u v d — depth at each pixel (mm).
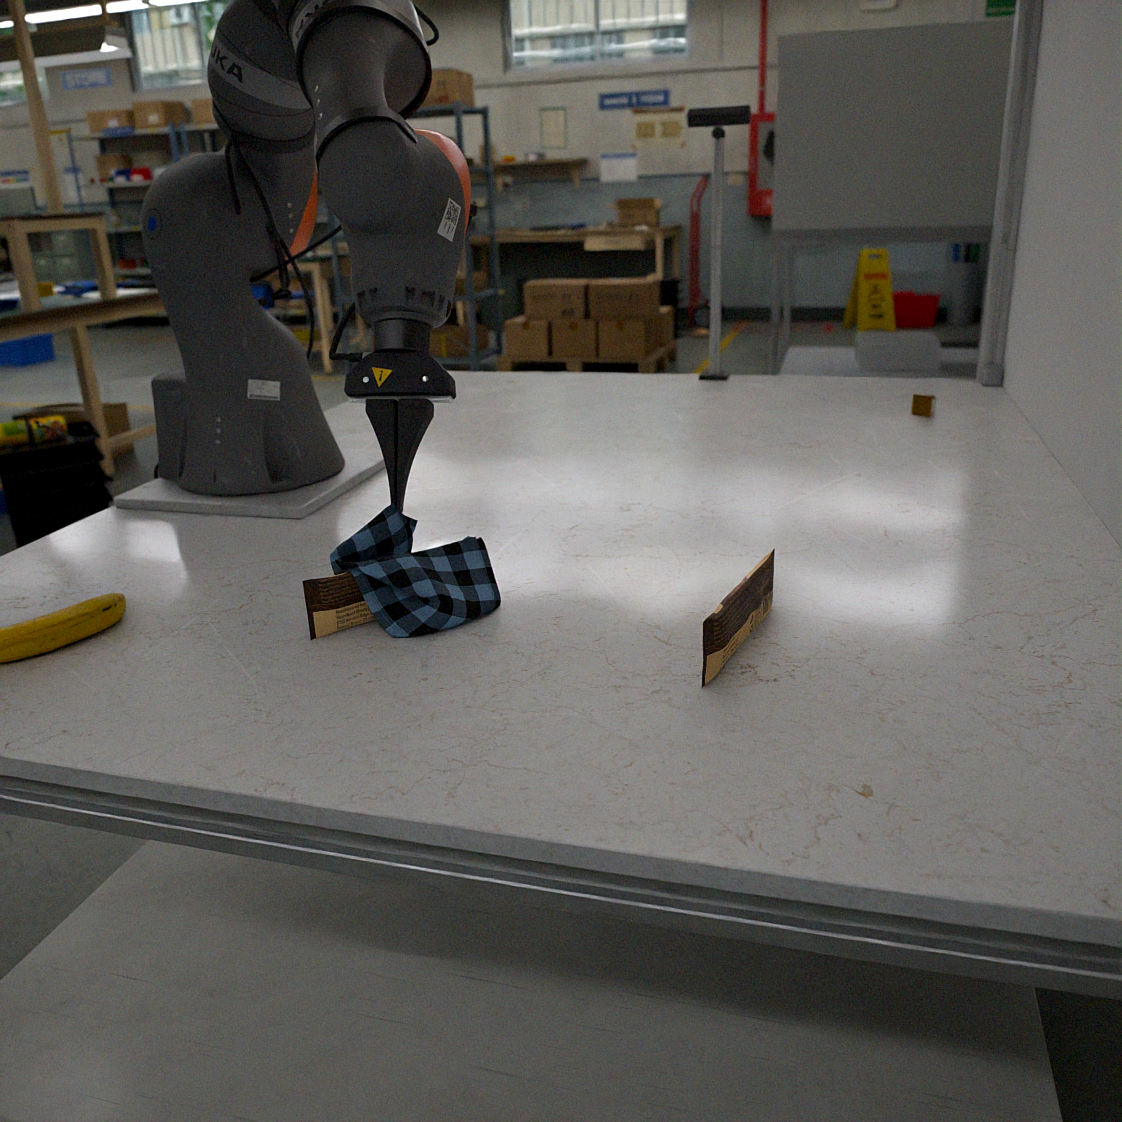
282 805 676
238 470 1316
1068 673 798
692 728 742
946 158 3919
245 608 994
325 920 1218
